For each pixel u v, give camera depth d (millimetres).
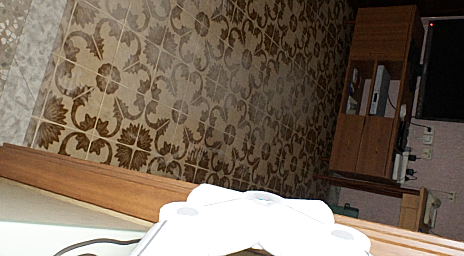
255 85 2290
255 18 2226
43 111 1281
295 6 2592
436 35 3047
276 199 192
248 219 175
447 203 2961
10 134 1202
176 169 1815
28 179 990
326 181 3313
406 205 2685
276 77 2477
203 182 1984
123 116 1543
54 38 1287
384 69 3053
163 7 1659
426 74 3027
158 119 1695
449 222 2925
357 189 3229
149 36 1612
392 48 2986
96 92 1435
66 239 499
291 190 2796
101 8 1419
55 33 1288
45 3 1252
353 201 3293
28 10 1213
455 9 3059
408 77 3004
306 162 2956
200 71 1888
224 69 2038
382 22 3074
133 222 786
